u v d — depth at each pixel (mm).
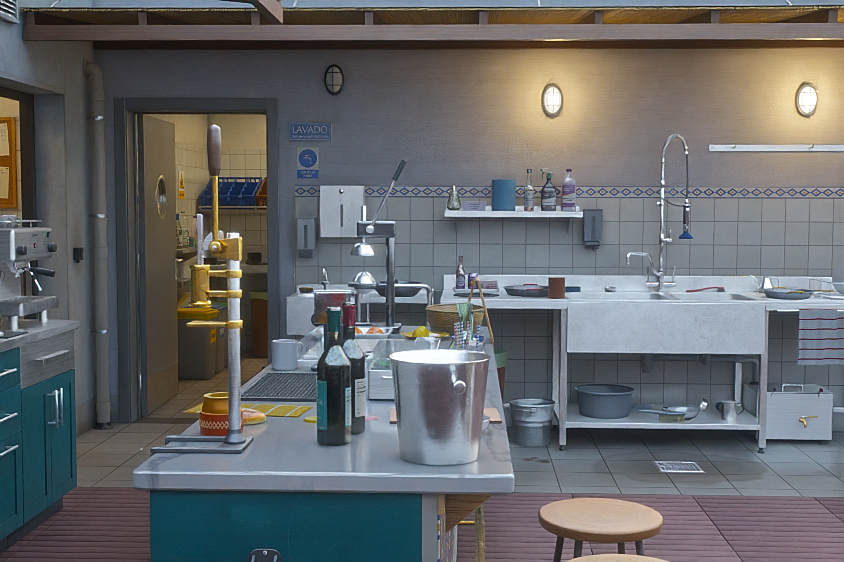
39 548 4601
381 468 2164
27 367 4610
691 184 7001
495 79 7002
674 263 7032
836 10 5770
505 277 7063
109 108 7109
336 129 7063
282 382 3184
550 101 6916
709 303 6345
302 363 3608
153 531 2169
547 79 6989
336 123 7060
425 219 7073
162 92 7089
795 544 4695
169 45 7019
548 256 7060
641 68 6962
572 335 6388
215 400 2447
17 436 4514
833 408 6996
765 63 6930
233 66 7059
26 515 4612
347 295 3417
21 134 6543
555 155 7021
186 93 7083
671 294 6895
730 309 6342
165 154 7914
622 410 6583
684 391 7087
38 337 4671
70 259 6686
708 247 7017
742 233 7002
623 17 6338
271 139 7069
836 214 6971
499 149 7032
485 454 2290
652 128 6985
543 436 6585
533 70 6988
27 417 4634
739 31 5797
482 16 5844
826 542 4732
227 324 2321
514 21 6709
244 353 10695
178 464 2193
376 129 7053
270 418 2670
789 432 6669
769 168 6975
